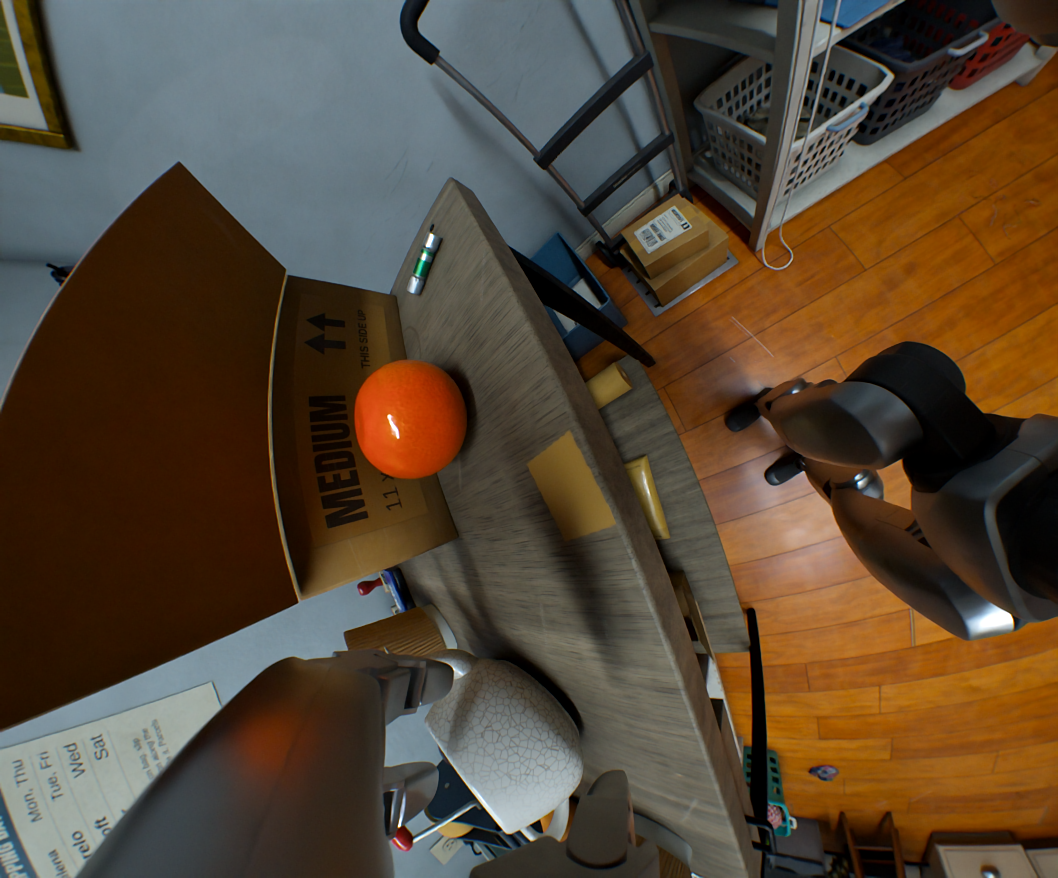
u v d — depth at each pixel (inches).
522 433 4.60
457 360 5.82
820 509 19.76
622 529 3.49
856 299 14.77
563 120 15.38
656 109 11.61
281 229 14.04
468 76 9.73
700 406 29.65
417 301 7.31
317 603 12.68
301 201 13.09
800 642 19.46
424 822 6.95
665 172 23.42
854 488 10.09
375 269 24.69
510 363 4.63
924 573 3.16
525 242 30.82
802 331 19.81
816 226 15.65
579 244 34.33
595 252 36.36
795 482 21.96
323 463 4.79
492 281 4.77
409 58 7.14
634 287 33.08
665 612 3.32
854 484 10.01
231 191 8.49
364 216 17.98
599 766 4.07
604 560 3.69
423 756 10.67
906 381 3.30
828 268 16.13
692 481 24.90
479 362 5.25
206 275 2.46
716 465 28.80
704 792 2.10
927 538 2.95
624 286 34.27
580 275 38.79
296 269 18.57
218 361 2.82
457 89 10.49
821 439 6.64
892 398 3.63
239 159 7.10
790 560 21.96
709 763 2.22
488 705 3.94
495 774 2.63
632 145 19.15
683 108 14.52
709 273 25.62
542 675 5.14
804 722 15.91
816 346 18.98
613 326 18.07
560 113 14.62
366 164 13.44
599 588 3.79
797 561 21.33
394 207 18.75
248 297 3.67
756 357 24.07
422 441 4.01
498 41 7.63
